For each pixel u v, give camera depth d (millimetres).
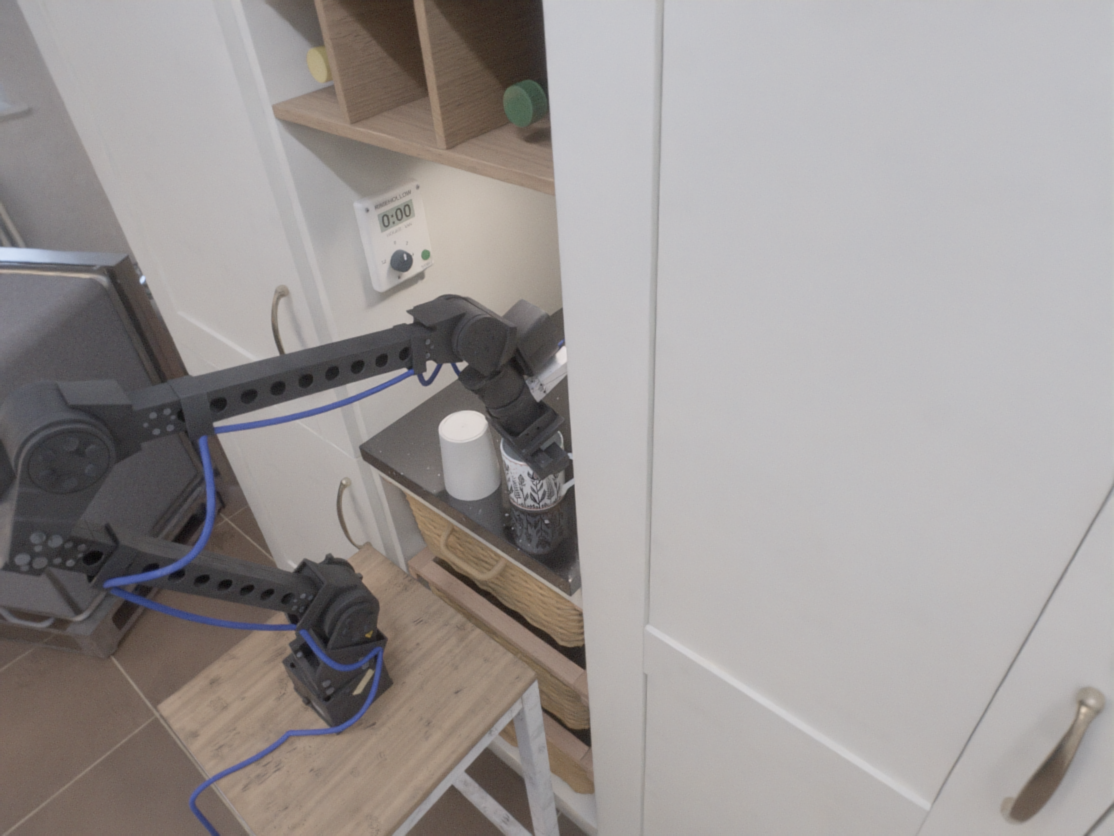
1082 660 478
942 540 511
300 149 870
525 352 864
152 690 1844
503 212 1173
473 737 900
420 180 1023
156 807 1619
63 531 582
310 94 844
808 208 451
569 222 581
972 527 490
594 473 737
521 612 1127
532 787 1134
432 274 1106
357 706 922
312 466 1336
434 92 640
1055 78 339
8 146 2892
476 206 1123
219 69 817
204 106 901
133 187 1208
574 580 900
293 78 832
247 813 850
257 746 911
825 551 591
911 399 471
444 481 1045
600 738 1078
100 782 1671
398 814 837
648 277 556
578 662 1333
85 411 576
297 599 814
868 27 379
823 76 406
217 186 994
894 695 624
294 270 952
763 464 587
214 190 1007
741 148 460
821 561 600
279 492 1571
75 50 1076
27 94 2877
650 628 829
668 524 712
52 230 3112
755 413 565
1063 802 551
